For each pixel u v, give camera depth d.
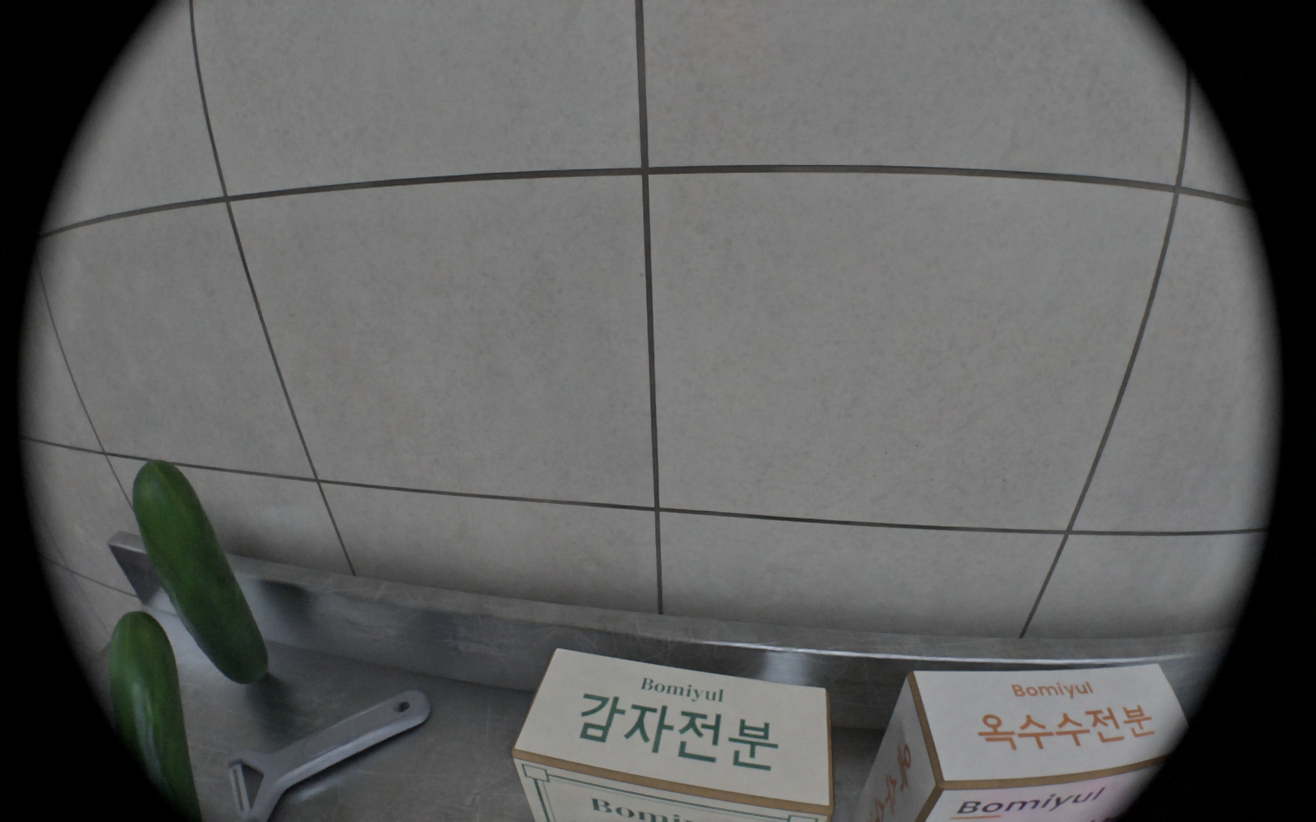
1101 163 0.218
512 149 0.259
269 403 0.358
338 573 0.429
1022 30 0.201
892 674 0.324
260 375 0.348
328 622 0.396
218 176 0.288
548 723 0.198
